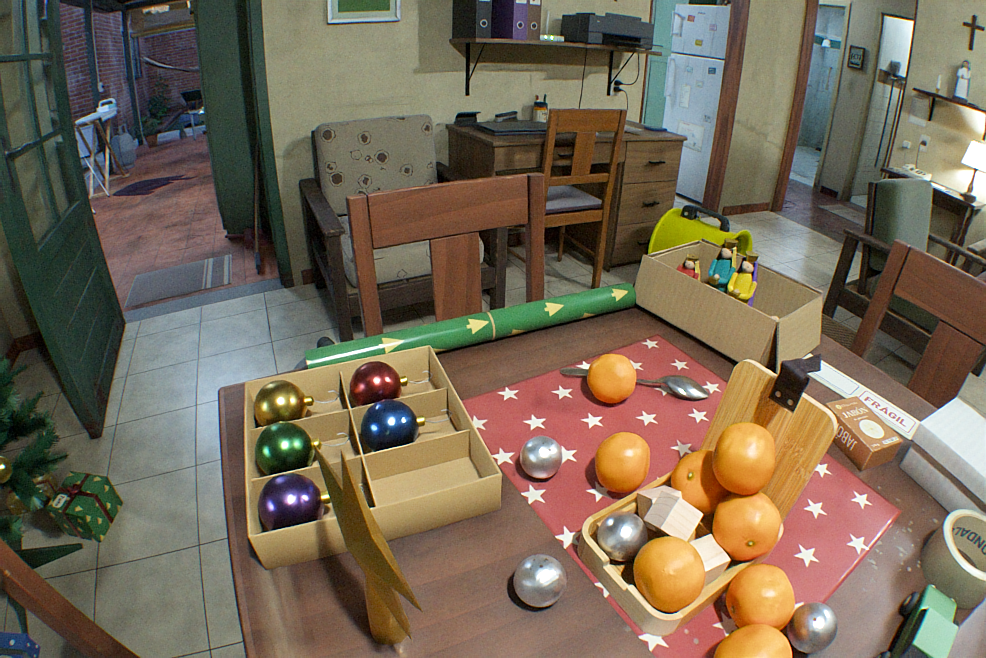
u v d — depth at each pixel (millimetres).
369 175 2169
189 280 2545
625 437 473
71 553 1076
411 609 375
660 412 596
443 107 2415
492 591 393
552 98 2655
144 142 7072
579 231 2896
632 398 619
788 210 4104
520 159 2150
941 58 2314
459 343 684
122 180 4778
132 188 4401
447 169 2370
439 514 439
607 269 2741
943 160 2547
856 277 2909
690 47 3526
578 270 2755
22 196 1107
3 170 975
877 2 3558
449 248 941
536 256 1030
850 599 365
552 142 1985
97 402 1522
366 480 485
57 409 1579
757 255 691
